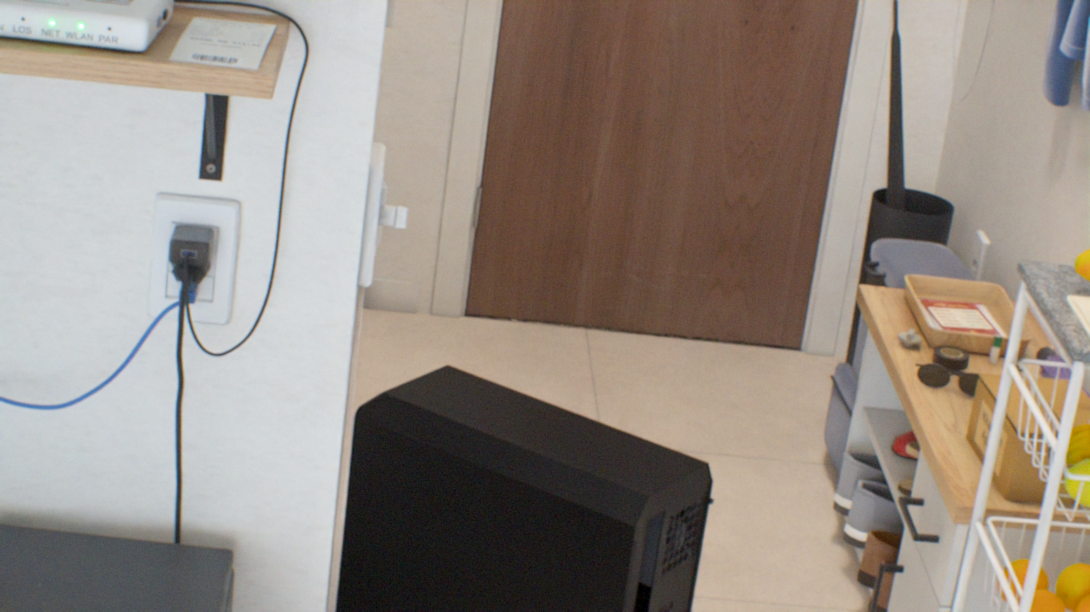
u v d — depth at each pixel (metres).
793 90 4.990
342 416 2.284
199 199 2.191
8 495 2.302
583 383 4.876
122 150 2.182
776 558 4.220
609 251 5.104
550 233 5.084
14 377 2.258
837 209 5.073
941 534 3.502
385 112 4.974
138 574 2.195
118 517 2.315
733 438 4.705
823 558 4.243
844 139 5.017
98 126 2.173
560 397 4.792
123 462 2.294
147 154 2.184
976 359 3.961
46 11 1.948
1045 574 3.269
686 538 3.402
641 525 3.223
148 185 2.195
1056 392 3.555
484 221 5.069
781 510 4.414
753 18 4.931
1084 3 3.820
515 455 3.311
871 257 4.505
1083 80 3.753
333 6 2.141
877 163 5.052
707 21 4.930
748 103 4.997
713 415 4.802
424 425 3.384
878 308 4.138
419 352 4.923
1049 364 3.233
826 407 4.916
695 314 5.162
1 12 1.948
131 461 2.294
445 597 3.421
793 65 4.970
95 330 2.244
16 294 2.228
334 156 2.192
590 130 5.006
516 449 3.313
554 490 3.269
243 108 2.172
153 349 2.253
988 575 3.446
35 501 2.306
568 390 4.832
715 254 5.114
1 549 2.202
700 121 5.007
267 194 2.202
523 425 3.381
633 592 3.266
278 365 2.263
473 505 3.352
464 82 4.945
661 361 5.044
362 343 4.930
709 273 5.129
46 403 2.269
